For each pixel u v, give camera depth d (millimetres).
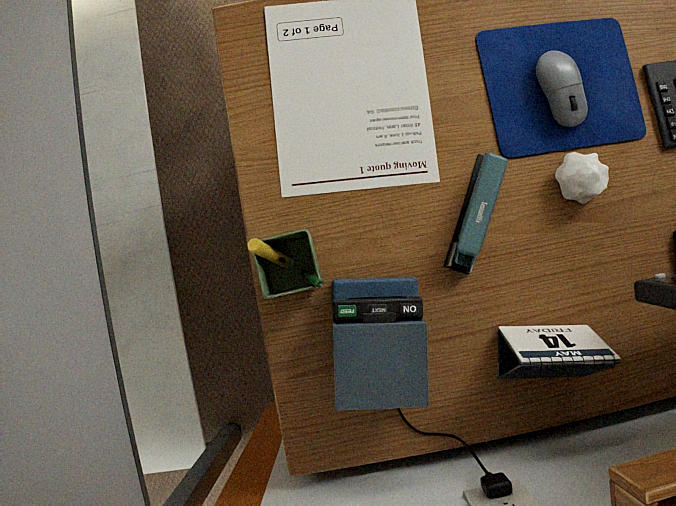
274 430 1234
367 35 846
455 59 846
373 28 846
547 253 835
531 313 833
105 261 1345
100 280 777
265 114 844
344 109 842
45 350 575
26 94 619
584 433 829
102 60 1362
